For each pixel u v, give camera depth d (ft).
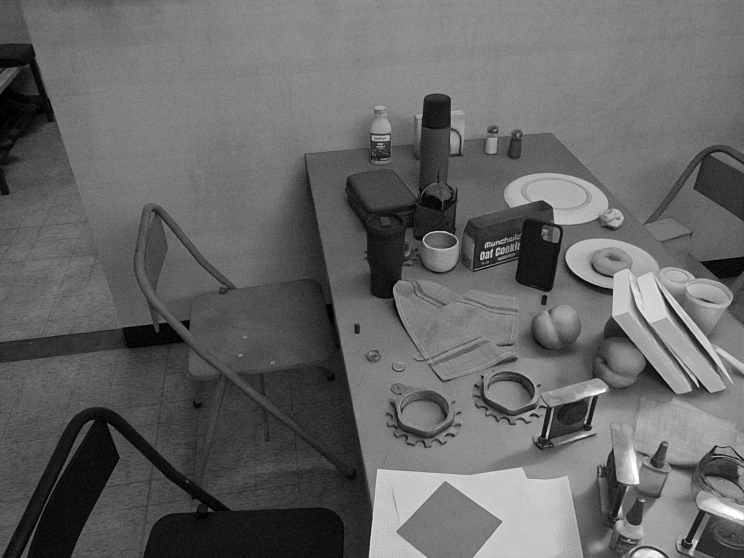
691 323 3.779
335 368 7.367
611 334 3.912
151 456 3.893
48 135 12.985
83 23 5.598
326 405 6.907
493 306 4.377
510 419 3.548
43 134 13.030
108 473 3.763
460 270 4.750
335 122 6.495
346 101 6.387
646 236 5.083
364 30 6.018
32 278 8.927
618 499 2.944
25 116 13.843
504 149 6.441
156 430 6.666
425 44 6.187
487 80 6.499
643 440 3.423
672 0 6.333
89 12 5.556
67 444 3.302
